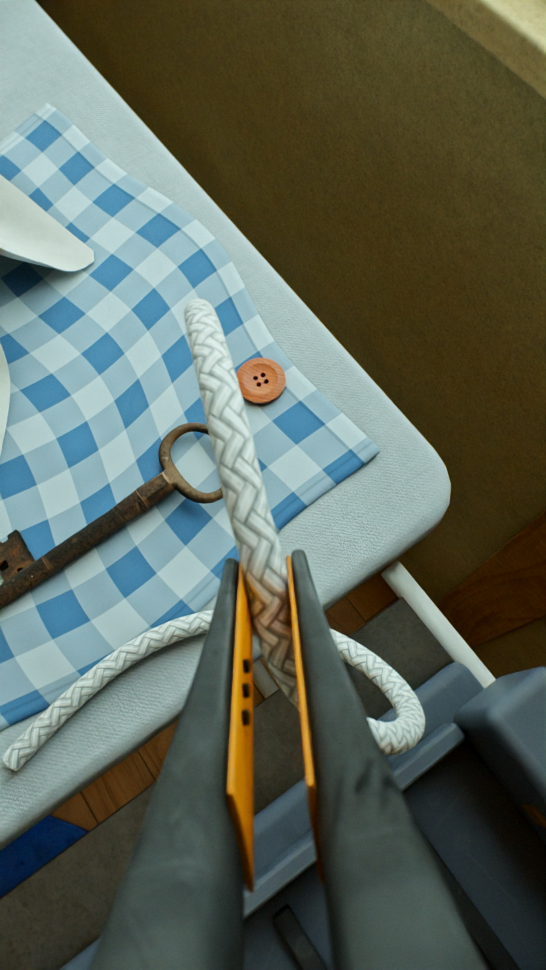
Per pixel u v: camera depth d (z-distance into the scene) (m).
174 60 0.683
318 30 0.461
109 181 0.375
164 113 0.790
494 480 0.626
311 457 0.313
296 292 0.766
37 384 0.332
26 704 0.279
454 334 0.539
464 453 0.645
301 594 0.129
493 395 0.542
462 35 0.361
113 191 0.372
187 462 0.314
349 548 0.298
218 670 0.110
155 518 0.306
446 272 0.499
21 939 0.274
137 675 0.282
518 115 0.361
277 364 0.326
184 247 0.357
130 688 0.281
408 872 0.072
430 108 0.414
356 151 0.506
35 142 0.387
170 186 0.373
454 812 0.267
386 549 0.298
